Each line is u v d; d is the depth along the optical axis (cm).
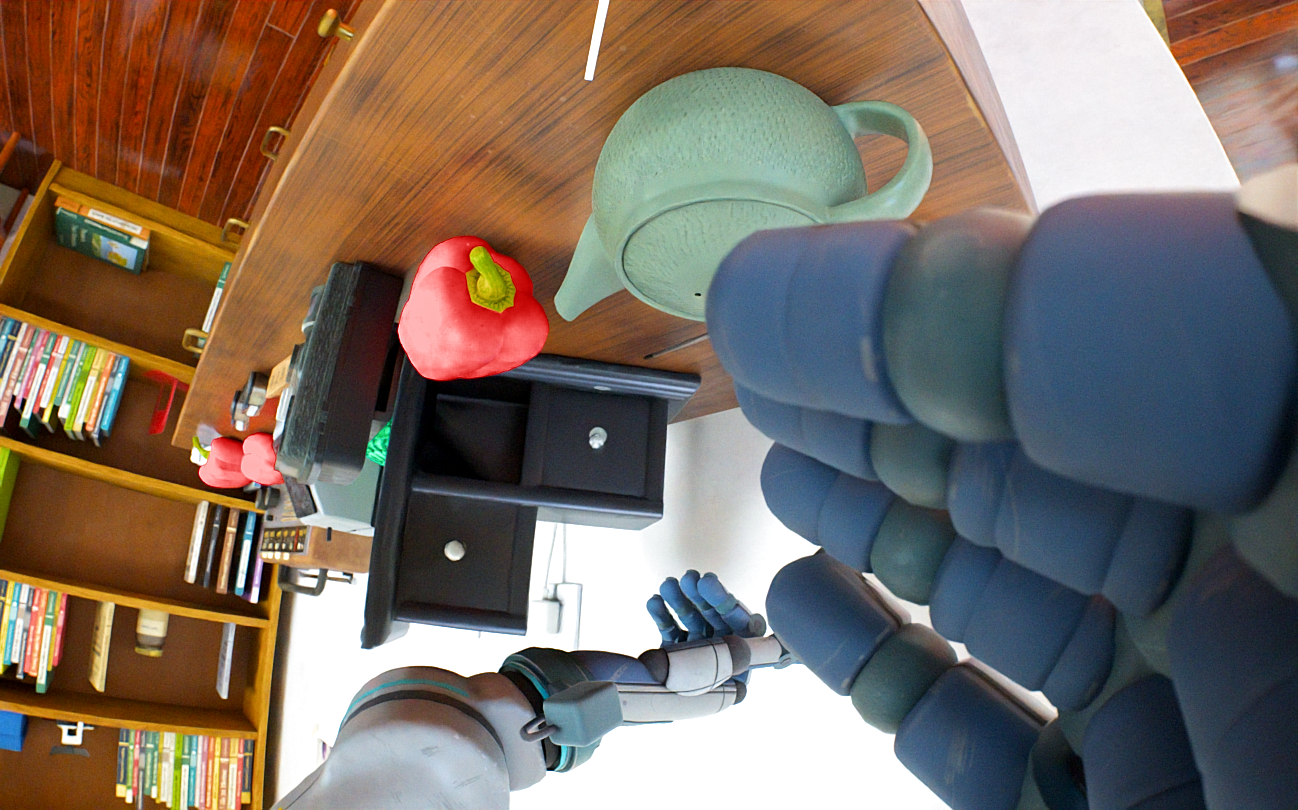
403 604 40.3
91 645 127.5
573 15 19.1
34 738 108.2
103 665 111.7
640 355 46.6
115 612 135.0
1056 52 43.3
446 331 29.7
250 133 120.6
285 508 86.5
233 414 58.0
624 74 21.7
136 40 89.9
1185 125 34.2
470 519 43.6
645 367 48.7
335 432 31.7
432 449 48.0
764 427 5.7
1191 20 74.4
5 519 112.5
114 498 141.7
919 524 5.6
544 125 24.5
